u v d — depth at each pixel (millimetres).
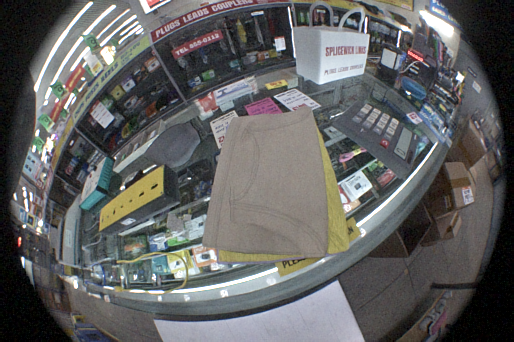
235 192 183
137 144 322
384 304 465
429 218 359
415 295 344
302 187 167
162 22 624
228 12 659
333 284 191
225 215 176
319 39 191
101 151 1068
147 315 702
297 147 197
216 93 328
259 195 174
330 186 162
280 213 157
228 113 292
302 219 148
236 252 152
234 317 193
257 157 204
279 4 663
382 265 659
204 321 188
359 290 626
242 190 184
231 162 216
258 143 215
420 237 351
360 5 608
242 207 170
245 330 170
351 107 215
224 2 603
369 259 726
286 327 162
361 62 261
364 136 173
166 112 1194
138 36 606
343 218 138
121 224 181
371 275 654
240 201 175
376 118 184
